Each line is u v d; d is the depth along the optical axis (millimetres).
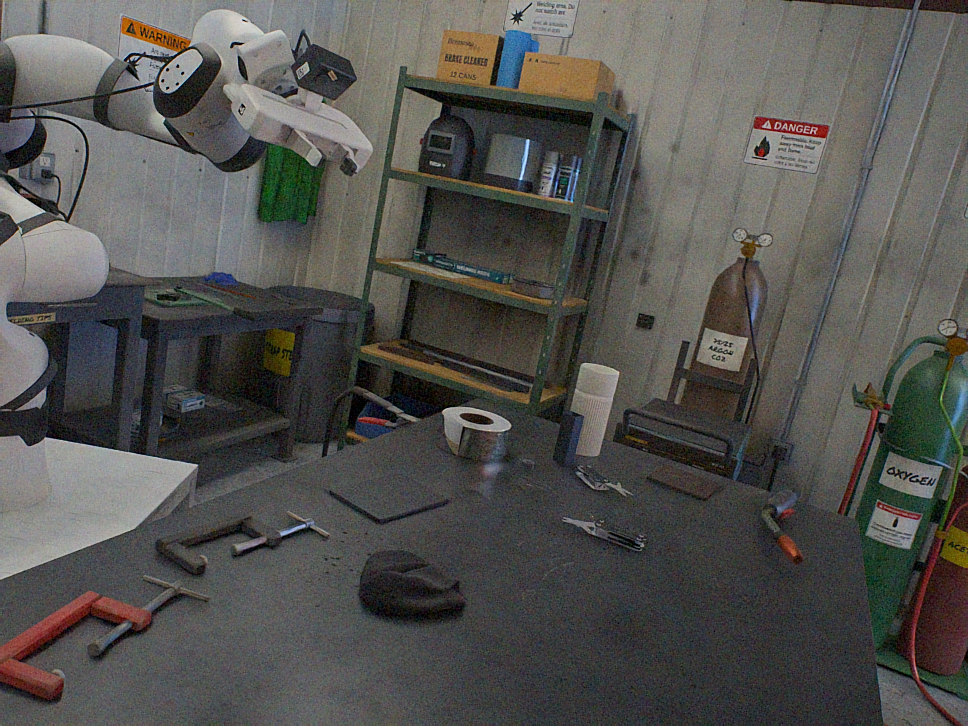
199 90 970
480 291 3199
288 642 746
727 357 2970
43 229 984
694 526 1264
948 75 2798
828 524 1407
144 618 719
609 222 3412
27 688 612
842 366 3073
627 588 1000
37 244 965
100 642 672
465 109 3660
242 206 3592
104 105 1073
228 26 990
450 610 862
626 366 3457
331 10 3792
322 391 3639
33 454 1032
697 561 1128
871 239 2970
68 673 645
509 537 1081
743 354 2975
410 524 1058
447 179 3205
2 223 928
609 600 958
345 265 4062
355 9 3848
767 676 858
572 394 3588
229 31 985
